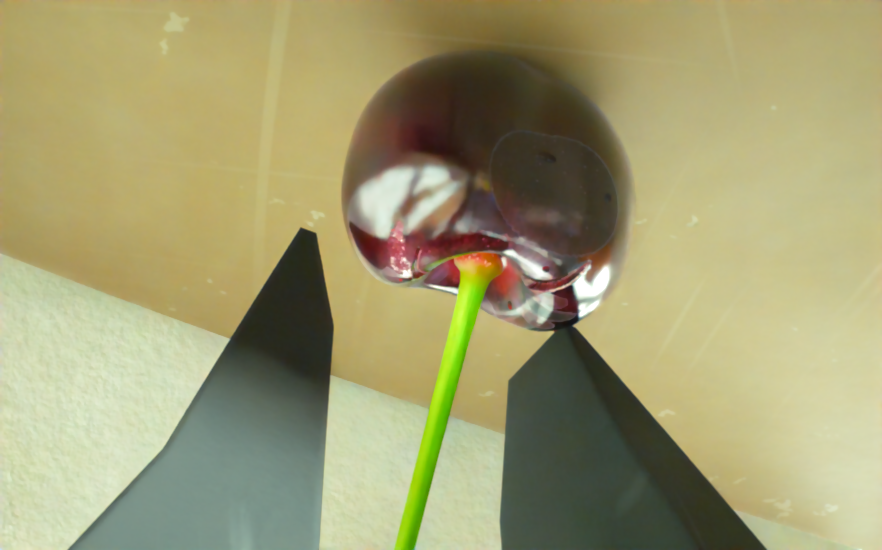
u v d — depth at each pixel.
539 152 0.095
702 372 0.148
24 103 0.125
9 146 0.133
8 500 0.160
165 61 0.115
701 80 0.104
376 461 0.185
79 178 0.137
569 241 0.093
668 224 0.123
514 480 0.108
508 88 0.096
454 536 0.184
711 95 0.105
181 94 0.119
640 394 0.156
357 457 0.184
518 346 0.151
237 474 0.065
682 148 0.112
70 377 0.172
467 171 0.091
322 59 0.111
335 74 0.113
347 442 0.185
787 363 0.142
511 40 0.104
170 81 0.118
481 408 0.168
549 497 0.102
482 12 0.102
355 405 0.188
